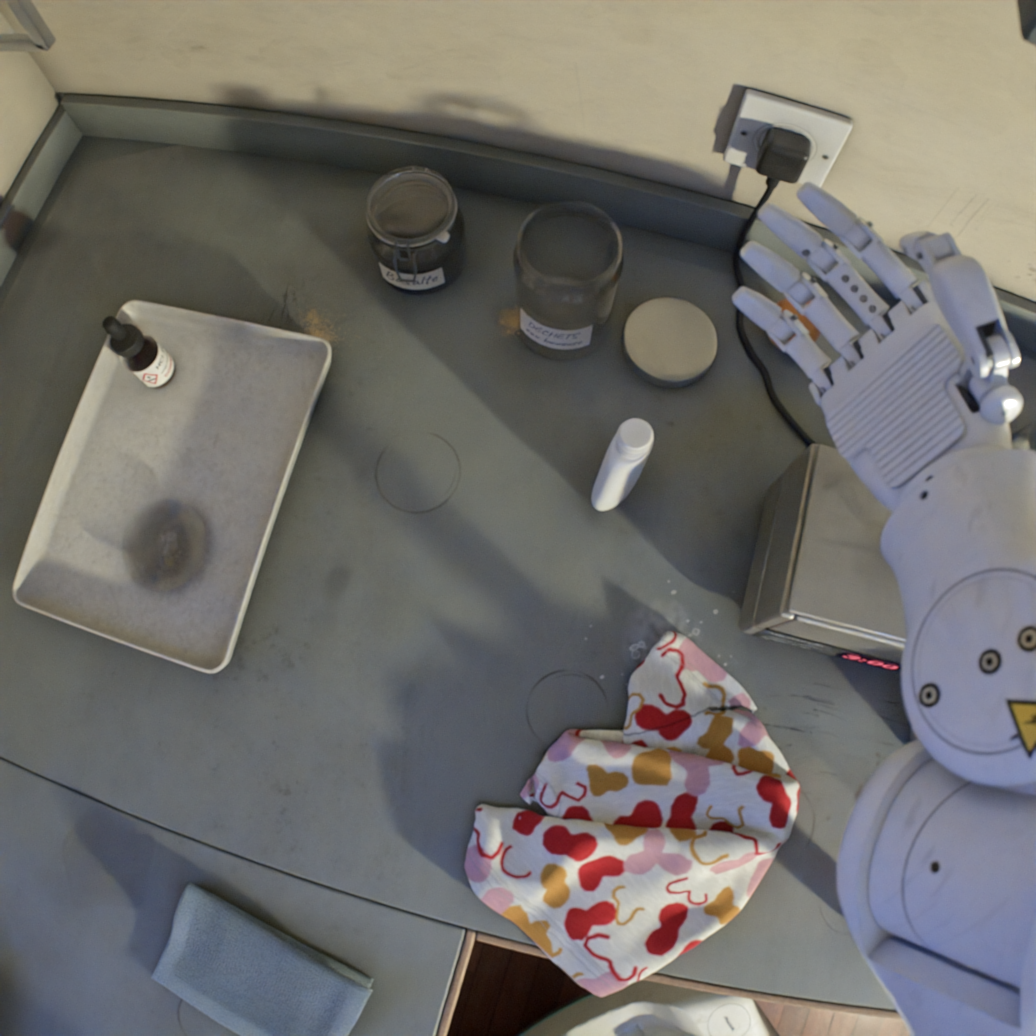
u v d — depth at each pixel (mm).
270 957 566
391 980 583
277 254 722
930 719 239
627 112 596
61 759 619
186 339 699
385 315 707
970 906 217
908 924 241
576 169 673
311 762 622
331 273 717
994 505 250
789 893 597
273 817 612
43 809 609
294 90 659
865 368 348
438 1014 577
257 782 618
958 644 238
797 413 686
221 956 574
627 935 579
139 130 737
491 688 635
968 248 619
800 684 635
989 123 479
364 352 699
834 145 549
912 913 237
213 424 680
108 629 636
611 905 581
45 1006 568
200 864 602
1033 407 690
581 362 696
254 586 653
